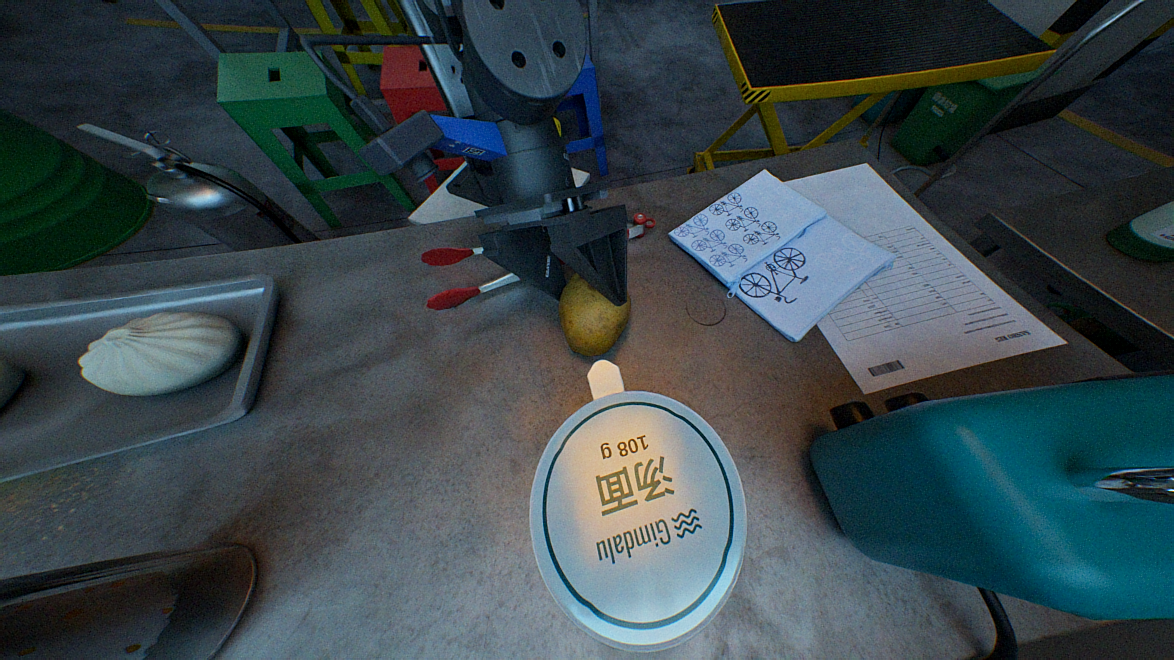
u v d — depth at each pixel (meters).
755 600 0.271
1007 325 0.390
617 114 1.940
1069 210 0.748
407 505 0.298
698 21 2.456
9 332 0.369
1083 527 0.166
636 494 0.215
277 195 1.576
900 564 0.235
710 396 0.346
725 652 0.257
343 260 0.423
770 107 1.006
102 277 0.404
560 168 0.271
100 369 0.311
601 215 0.266
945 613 0.273
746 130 1.879
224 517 0.297
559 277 0.364
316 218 1.519
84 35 2.027
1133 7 0.934
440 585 0.273
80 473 0.316
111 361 0.312
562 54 0.194
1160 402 0.196
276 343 0.369
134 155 0.967
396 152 0.199
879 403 0.346
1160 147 1.743
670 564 0.199
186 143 1.706
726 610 0.267
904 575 0.282
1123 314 0.643
